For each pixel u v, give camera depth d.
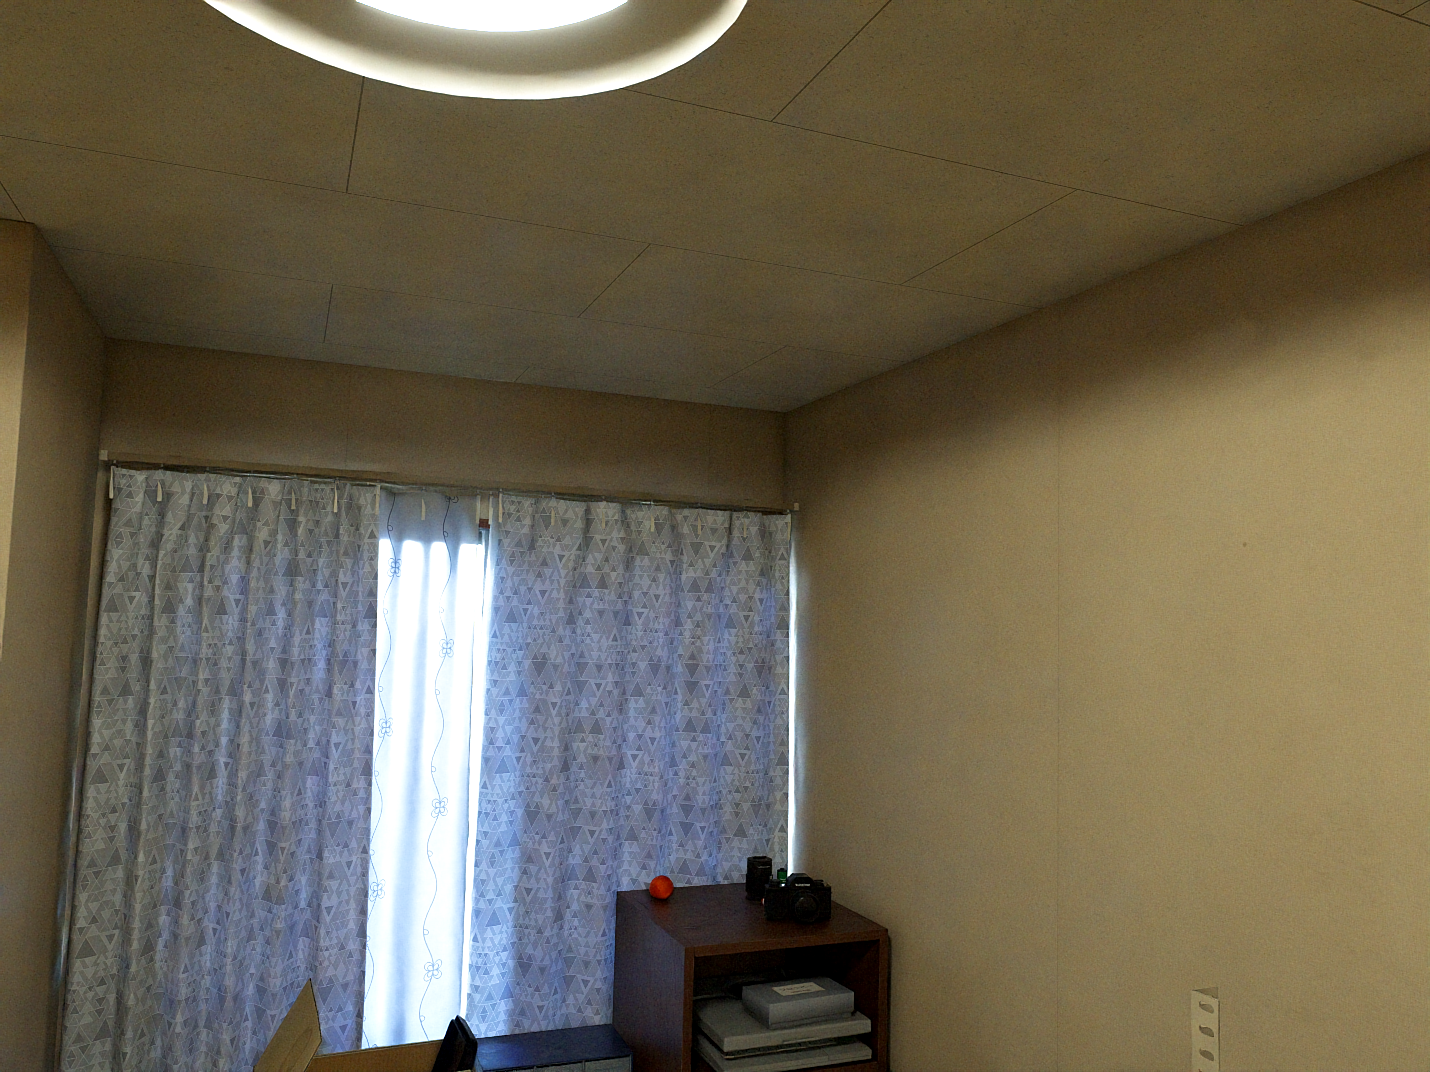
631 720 2.656
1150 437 1.717
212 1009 2.274
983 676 2.091
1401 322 1.337
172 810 2.279
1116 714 1.754
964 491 2.183
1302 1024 1.411
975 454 2.155
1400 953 1.294
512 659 2.528
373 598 2.432
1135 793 1.706
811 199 1.515
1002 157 1.366
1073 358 1.898
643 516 2.684
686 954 2.130
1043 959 1.886
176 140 1.380
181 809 2.269
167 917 2.264
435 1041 2.191
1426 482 1.296
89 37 1.138
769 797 2.766
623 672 2.635
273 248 1.775
